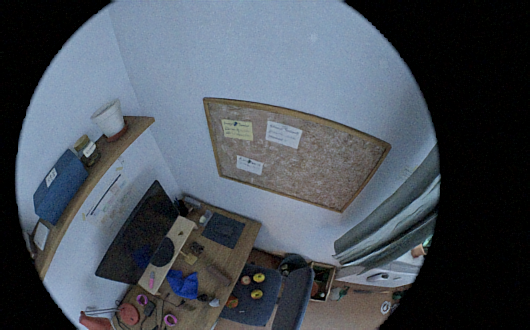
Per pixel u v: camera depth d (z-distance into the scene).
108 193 0.627
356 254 0.459
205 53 0.366
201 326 0.636
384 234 0.310
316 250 1.054
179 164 0.913
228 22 0.270
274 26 0.243
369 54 0.182
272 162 0.583
